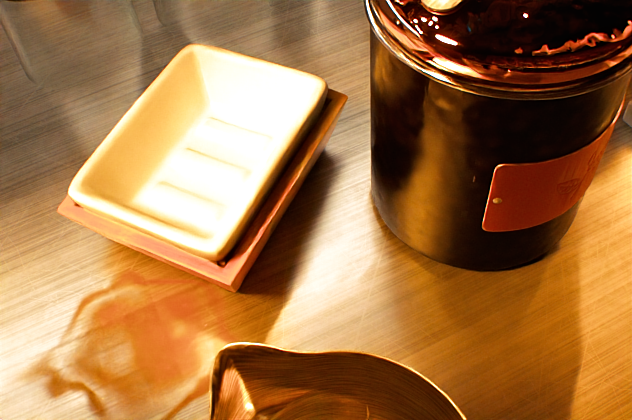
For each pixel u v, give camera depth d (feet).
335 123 1.184
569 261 1.085
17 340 1.063
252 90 1.180
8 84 1.411
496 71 0.729
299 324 1.051
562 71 0.720
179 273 1.117
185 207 1.094
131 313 1.077
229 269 0.977
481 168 0.867
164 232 0.970
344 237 1.138
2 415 0.991
